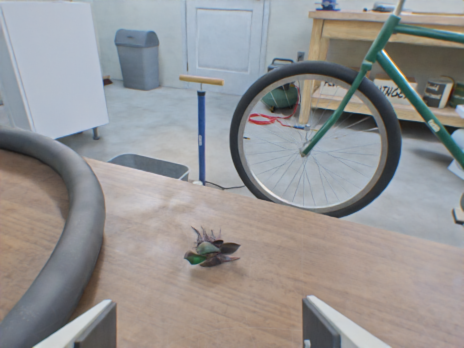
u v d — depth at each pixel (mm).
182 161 2167
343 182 1978
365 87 1083
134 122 2803
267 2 3109
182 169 1597
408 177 2058
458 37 938
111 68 4174
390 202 1794
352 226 343
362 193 1266
